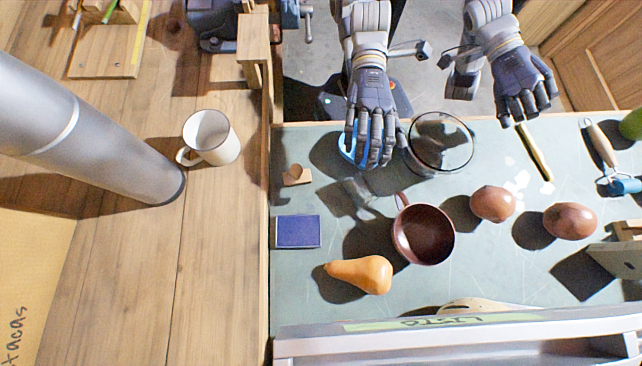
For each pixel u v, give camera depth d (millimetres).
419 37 1794
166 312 413
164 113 530
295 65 1687
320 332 191
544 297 472
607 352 197
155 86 550
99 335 401
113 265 434
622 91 1394
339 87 1339
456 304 401
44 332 400
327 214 511
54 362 388
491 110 1613
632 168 561
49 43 580
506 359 198
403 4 877
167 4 628
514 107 479
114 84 549
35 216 387
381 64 417
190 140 452
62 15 607
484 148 568
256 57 457
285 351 177
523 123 591
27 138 231
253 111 536
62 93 250
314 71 1675
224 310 416
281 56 1499
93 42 569
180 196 475
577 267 491
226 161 483
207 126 486
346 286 469
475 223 513
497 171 550
